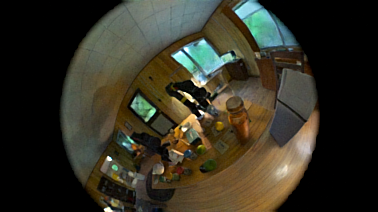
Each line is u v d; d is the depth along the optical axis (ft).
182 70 5.745
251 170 1.202
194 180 0.875
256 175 0.860
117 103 4.374
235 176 1.521
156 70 5.175
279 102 0.641
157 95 6.187
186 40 4.261
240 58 3.771
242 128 0.550
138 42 1.534
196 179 0.875
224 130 1.331
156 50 3.708
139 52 2.409
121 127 6.270
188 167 1.218
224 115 1.610
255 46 1.444
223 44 3.953
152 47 2.948
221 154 1.005
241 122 0.512
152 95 6.059
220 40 3.673
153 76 5.346
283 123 0.578
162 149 1.349
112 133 5.827
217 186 1.614
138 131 7.146
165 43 3.514
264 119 0.707
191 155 1.253
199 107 1.671
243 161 1.794
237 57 4.173
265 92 2.532
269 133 1.465
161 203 1.417
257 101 2.922
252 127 0.860
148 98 6.068
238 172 1.577
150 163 6.576
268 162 0.799
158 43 2.944
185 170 1.032
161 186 1.028
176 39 3.780
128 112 5.936
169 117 7.366
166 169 1.517
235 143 0.955
